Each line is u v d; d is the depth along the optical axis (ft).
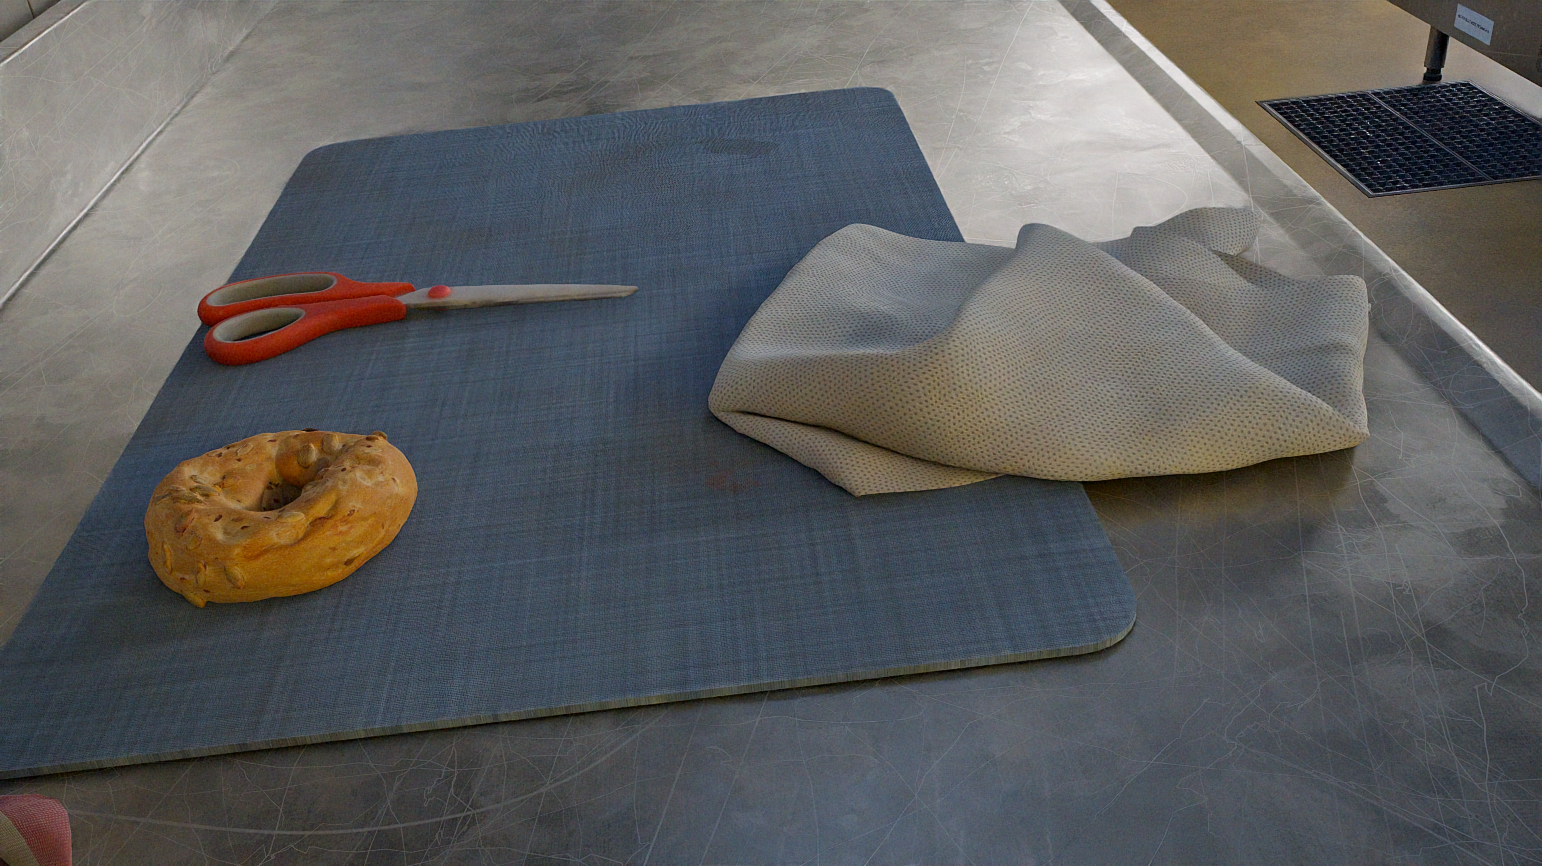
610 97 3.018
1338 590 1.425
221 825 1.274
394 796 1.287
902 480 1.612
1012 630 1.395
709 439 1.754
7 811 1.129
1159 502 1.581
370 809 1.276
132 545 1.658
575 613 1.476
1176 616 1.411
